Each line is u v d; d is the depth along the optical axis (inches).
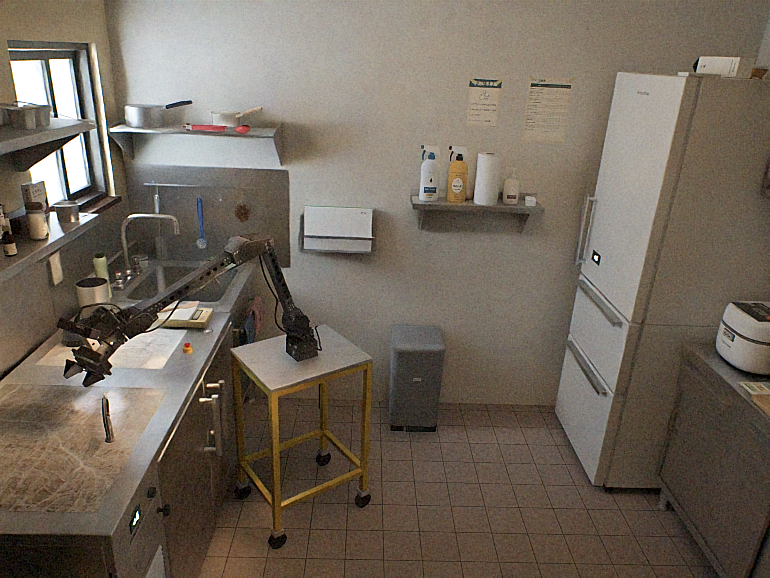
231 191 111.12
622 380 95.41
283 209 112.63
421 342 113.55
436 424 122.19
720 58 85.35
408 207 113.00
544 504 101.57
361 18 100.19
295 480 104.40
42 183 76.66
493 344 124.75
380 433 118.44
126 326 63.57
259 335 122.95
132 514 55.94
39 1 79.46
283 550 89.72
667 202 84.14
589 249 108.73
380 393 128.92
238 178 110.20
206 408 81.17
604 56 103.21
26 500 54.16
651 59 103.54
